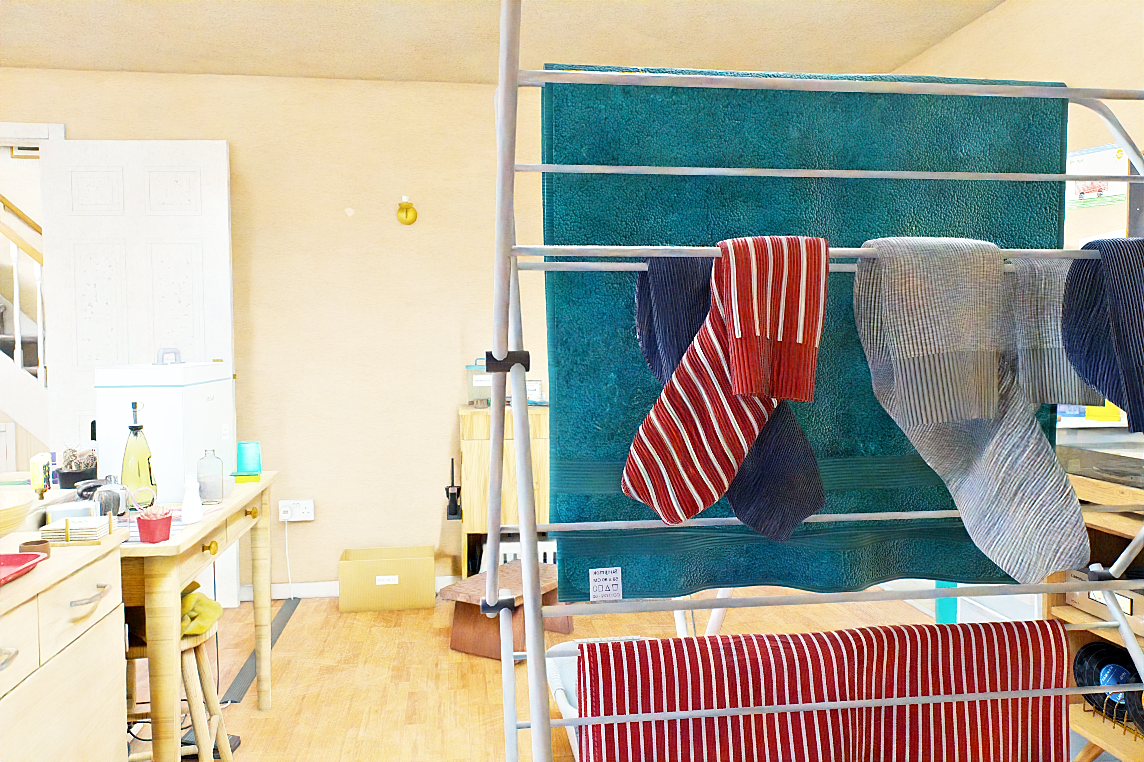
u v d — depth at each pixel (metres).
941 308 0.521
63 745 1.423
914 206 0.769
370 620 3.535
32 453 4.860
